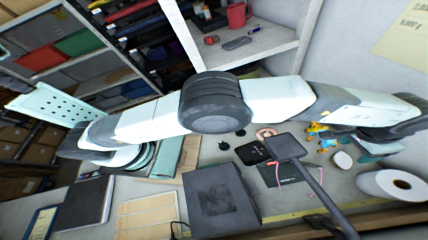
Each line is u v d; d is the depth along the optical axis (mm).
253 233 430
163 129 228
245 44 560
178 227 509
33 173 1885
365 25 332
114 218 603
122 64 2594
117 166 423
